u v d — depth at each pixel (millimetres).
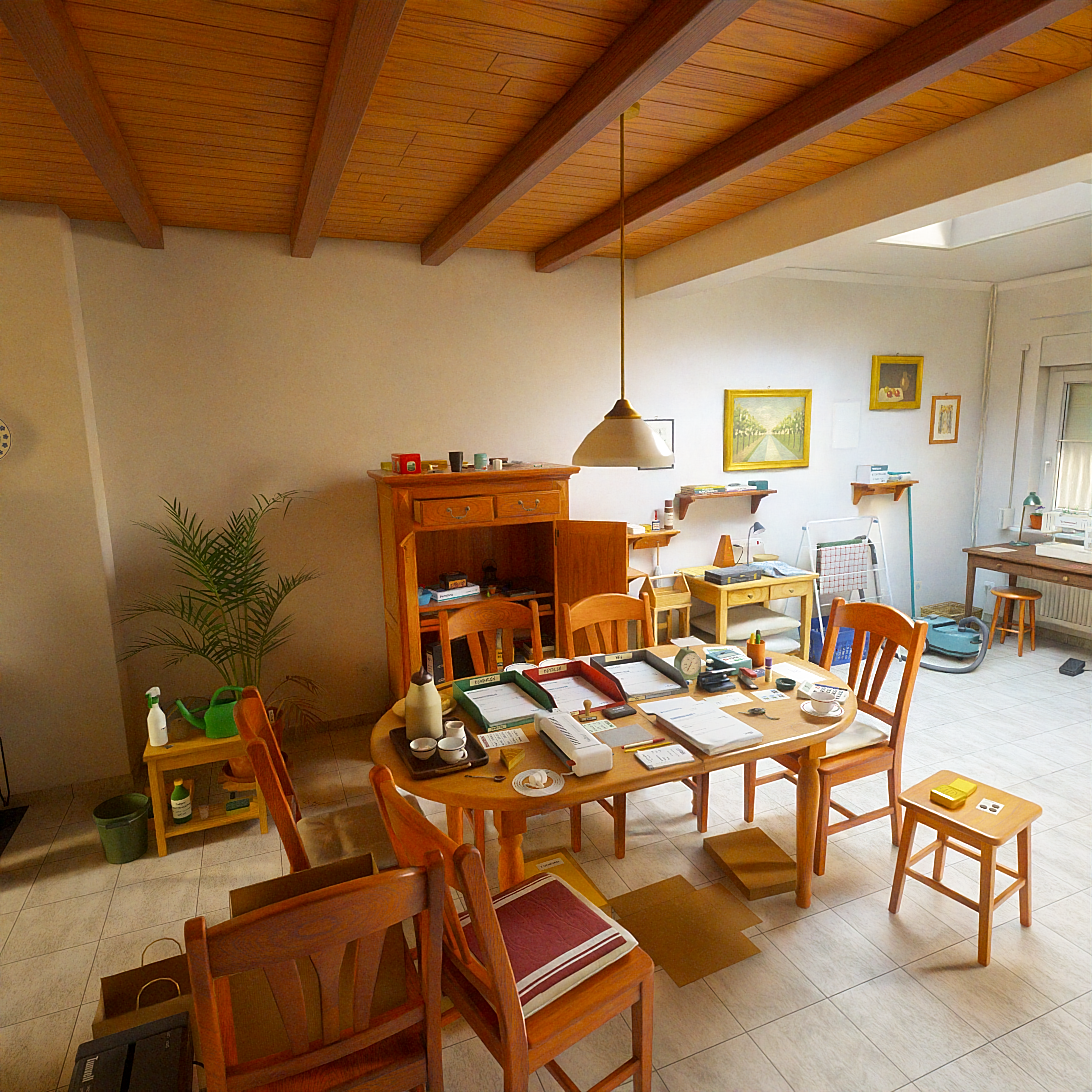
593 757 2031
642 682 2699
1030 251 4499
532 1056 1549
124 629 3650
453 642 3950
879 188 2721
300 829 2286
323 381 3841
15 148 2459
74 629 3355
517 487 3773
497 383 4215
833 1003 2165
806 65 1986
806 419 5104
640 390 4588
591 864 2860
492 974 1449
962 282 5482
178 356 3561
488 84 2059
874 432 5410
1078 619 5185
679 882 2734
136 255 3430
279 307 3704
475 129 2379
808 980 2255
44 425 3191
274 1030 1451
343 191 2995
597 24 1755
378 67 1717
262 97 2112
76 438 3245
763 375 4939
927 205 2543
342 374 3873
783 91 2144
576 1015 1601
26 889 2778
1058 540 5397
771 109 2270
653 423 4653
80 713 3417
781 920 2523
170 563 3686
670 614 4848
